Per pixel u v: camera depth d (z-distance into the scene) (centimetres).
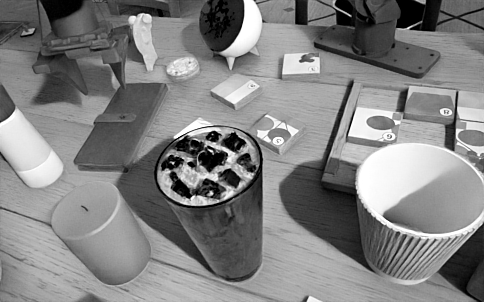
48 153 52.9
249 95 59.7
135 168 53.9
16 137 48.3
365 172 34.4
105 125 58.9
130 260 39.9
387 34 58.9
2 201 53.5
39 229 49.0
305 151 51.1
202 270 41.4
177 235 45.0
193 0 270.7
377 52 60.8
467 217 32.4
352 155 48.6
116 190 37.9
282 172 49.2
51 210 50.9
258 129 53.4
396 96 55.0
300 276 39.2
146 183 51.6
